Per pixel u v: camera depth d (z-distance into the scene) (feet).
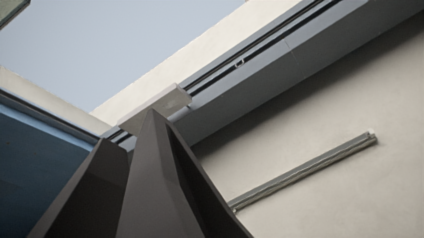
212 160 7.118
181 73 8.714
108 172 0.299
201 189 0.261
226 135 7.226
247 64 6.054
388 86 5.786
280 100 6.877
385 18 5.670
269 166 6.310
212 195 0.255
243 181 6.466
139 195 0.187
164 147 0.235
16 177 7.070
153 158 0.214
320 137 6.024
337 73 6.445
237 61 6.307
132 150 6.734
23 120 5.886
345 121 5.909
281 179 5.808
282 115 6.681
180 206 0.165
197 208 0.256
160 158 0.208
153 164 0.207
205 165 7.158
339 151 5.580
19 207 8.039
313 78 6.689
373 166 5.315
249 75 5.902
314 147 5.997
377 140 5.459
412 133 5.234
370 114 5.727
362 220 5.047
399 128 5.370
